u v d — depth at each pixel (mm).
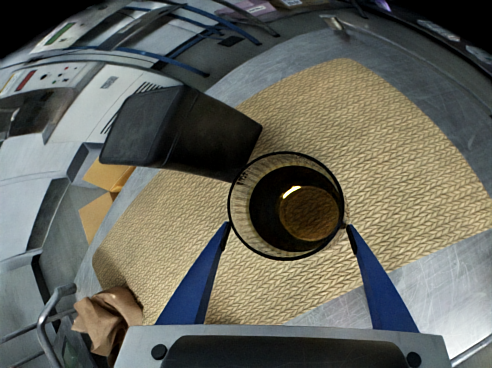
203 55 671
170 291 358
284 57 146
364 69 119
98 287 435
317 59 134
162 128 138
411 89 111
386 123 158
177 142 159
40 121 529
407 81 104
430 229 193
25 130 501
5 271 1770
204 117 155
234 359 70
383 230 217
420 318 234
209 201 284
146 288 376
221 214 284
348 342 75
